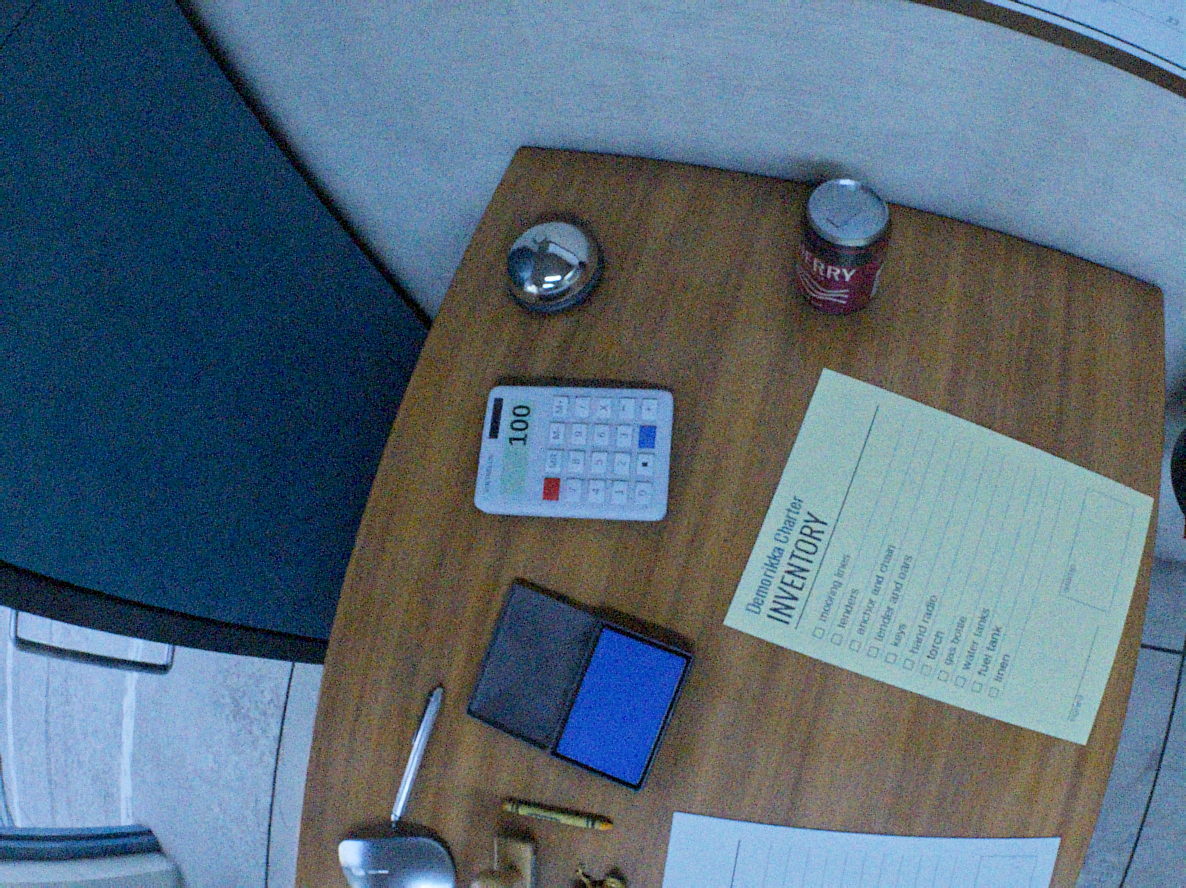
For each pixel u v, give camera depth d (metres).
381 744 0.519
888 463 0.560
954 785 0.498
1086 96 0.419
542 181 0.644
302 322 0.820
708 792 0.505
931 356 0.583
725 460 0.567
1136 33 0.326
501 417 0.563
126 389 0.526
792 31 0.453
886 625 0.530
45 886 0.675
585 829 0.500
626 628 0.523
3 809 1.291
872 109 0.516
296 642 0.944
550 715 0.520
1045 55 0.397
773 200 0.626
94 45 0.284
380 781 0.511
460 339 0.604
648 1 0.447
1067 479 0.551
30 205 0.302
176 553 0.653
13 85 0.195
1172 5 0.287
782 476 0.561
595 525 0.559
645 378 0.587
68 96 0.287
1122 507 0.543
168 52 0.398
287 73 0.553
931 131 0.520
